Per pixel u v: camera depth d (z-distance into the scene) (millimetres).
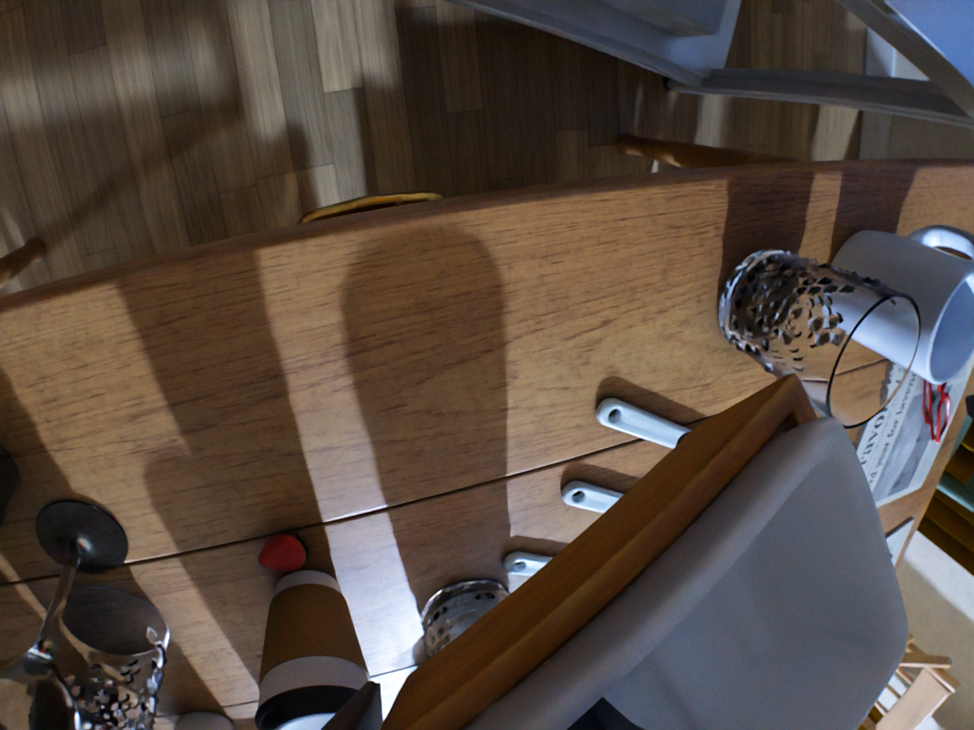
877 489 503
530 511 355
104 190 807
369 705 93
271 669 252
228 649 335
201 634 323
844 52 1100
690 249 304
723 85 848
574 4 768
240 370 257
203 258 230
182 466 269
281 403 271
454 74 906
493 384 304
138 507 271
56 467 246
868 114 1174
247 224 913
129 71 740
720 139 1110
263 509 295
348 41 831
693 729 120
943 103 484
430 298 271
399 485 315
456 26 869
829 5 1034
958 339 307
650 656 115
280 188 904
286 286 247
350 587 340
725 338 342
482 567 366
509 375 304
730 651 126
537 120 984
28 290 223
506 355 298
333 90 860
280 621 279
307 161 899
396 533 330
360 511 315
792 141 1166
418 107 914
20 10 628
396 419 295
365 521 319
